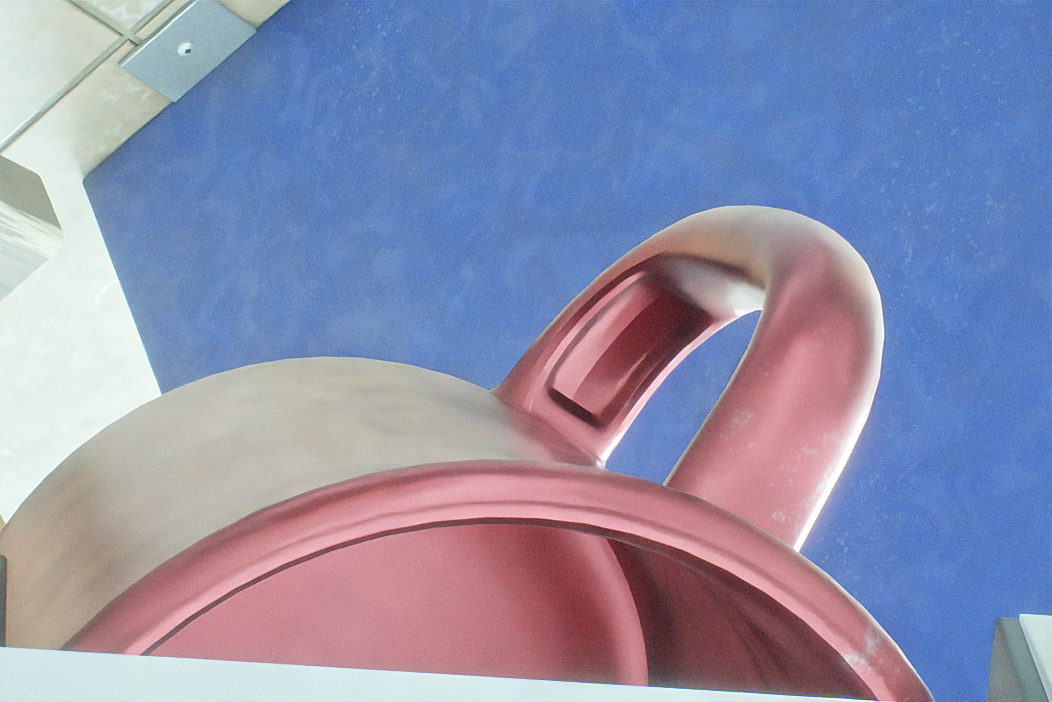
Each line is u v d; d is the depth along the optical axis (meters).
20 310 1.727
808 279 0.265
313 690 0.186
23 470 1.827
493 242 1.480
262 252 1.567
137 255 1.619
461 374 1.461
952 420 1.296
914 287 1.332
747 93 1.424
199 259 1.591
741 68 1.431
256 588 0.316
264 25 1.628
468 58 1.534
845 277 0.267
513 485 0.240
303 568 0.317
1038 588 1.244
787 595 0.247
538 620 0.324
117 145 1.660
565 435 0.308
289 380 0.299
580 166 1.466
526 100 1.501
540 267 1.457
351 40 1.586
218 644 0.316
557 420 0.308
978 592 1.259
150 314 1.597
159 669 0.188
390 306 1.503
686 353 0.308
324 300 1.530
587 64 1.487
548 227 1.463
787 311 0.262
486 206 1.491
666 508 0.244
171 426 0.294
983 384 1.294
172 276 1.598
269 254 1.564
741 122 1.419
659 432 1.382
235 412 0.290
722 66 1.438
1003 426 1.281
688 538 0.244
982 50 1.357
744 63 1.431
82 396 1.798
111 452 0.296
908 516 1.291
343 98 1.574
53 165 1.654
